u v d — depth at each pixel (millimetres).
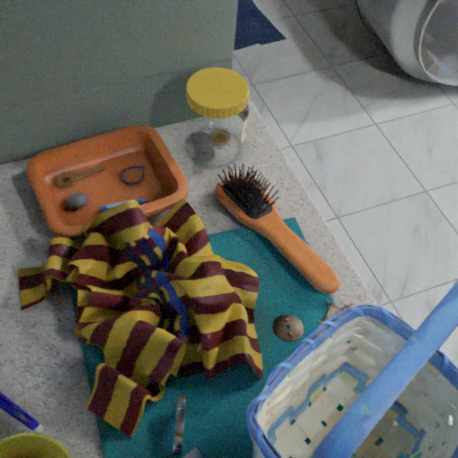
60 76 799
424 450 633
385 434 680
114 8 756
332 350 661
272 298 768
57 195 839
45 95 811
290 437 664
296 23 2575
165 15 789
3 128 825
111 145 874
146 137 879
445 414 636
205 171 882
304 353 601
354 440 436
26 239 803
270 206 809
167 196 849
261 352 727
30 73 779
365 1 2272
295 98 2326
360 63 2456
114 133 870
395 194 2093
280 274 788
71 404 686
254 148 912
